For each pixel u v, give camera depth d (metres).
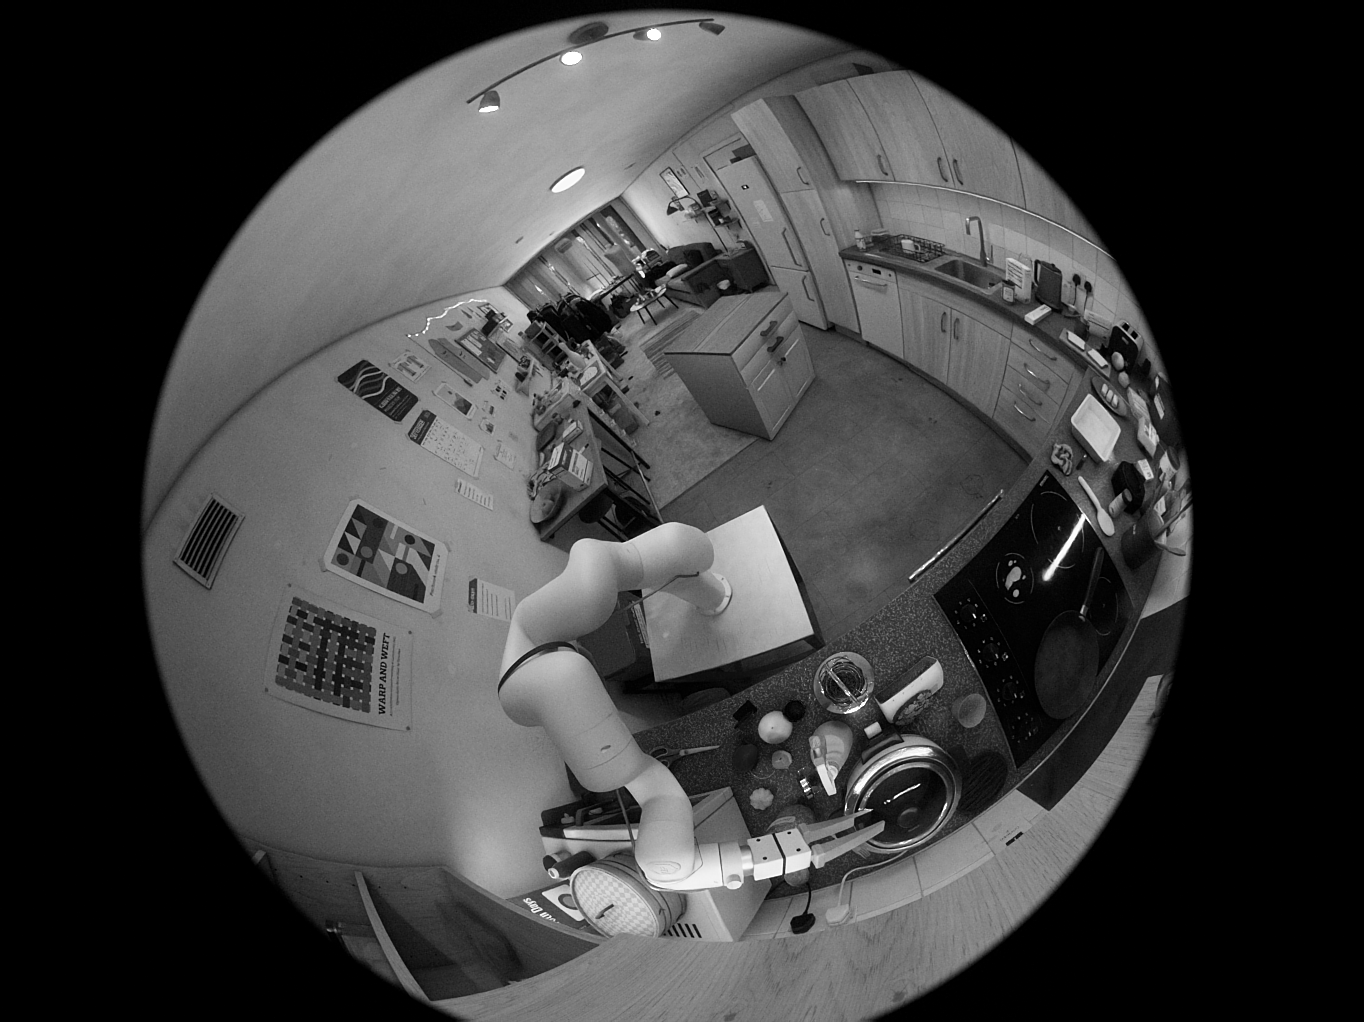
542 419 2.072
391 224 0.346
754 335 1.474
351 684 0.389
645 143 1.118
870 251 1.027
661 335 3.840
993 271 0.474
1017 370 0.617
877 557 1.346
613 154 1.112
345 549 0.538
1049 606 0.275
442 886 0.203
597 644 1.126
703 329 1.718
